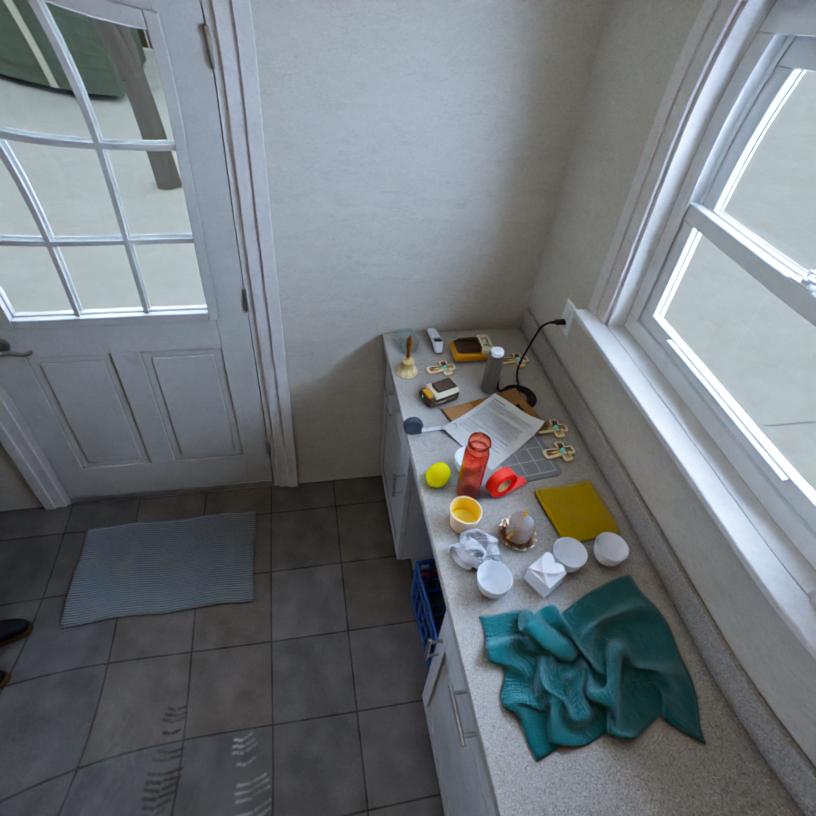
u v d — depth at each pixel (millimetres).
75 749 1806
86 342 1903
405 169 1690
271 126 1531
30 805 1731
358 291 1964
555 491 1582
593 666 1205
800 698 1057
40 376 1972
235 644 2081
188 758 1795
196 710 1899
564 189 1807
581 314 1645
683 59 1200
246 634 2113
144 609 2134
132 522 2428
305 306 1968
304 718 1913
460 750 1427
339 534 2474
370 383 2289
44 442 2183
